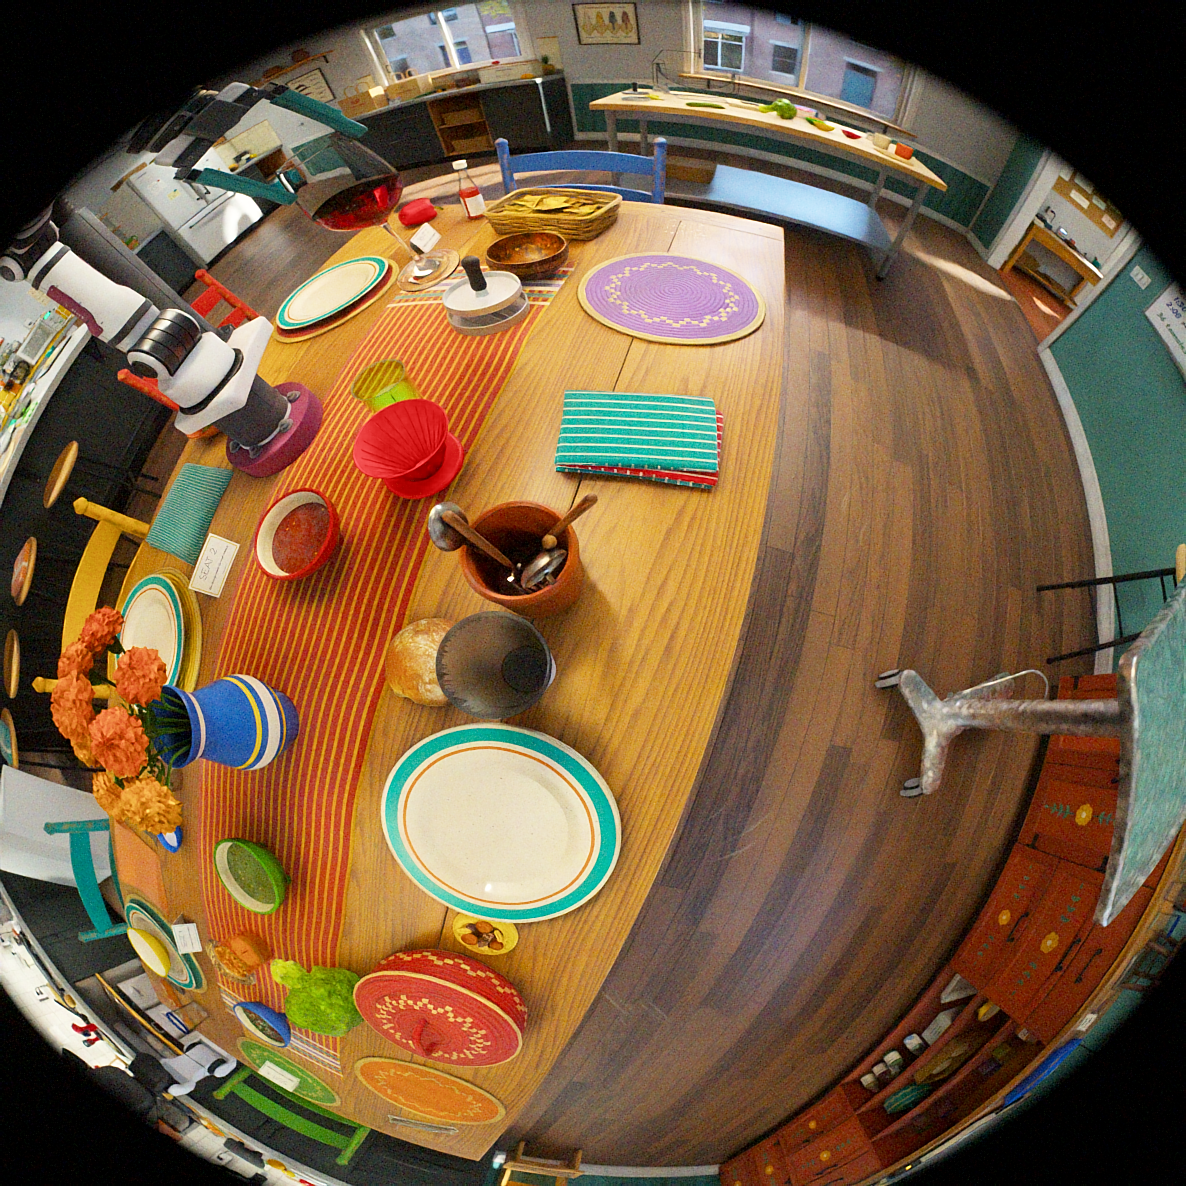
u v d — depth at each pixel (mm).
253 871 433
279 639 518
